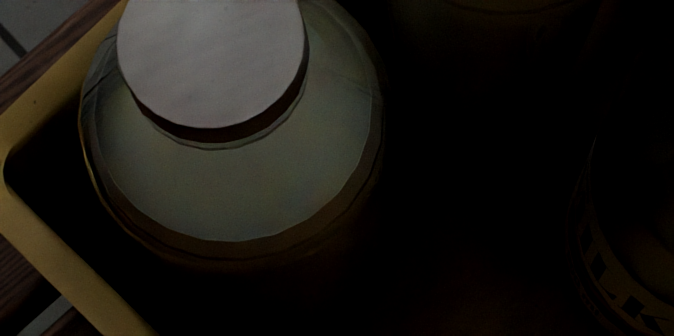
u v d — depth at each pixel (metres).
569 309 0.572
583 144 0.588
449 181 0.586
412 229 0.582
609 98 0.592
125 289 0.579
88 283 0.453
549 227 0.580
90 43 0.472
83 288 0.453
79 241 0.569
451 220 0.582
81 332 0.582
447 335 0.571
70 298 0.452
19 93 0.606
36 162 0.483
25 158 0.474
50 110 0.467
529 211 0.582
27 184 0.490
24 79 0.607
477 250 0.579
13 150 0.465
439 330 0.572
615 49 0.597
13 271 0.588
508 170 0.586
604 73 0.595
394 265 0.579
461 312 0.573
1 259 0.589
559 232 0.580
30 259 0.456
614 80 0.594
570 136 0.589
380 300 0.575
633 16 0.600
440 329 0.572
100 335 0.581
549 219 0.581
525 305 0.573
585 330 0.570
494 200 0.584
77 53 0.471
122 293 0.578
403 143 0.590
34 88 0.469
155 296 0.578
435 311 0.574
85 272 0.454
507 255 0.578
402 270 0.578
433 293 0.575
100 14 0.613
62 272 0.454
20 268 0.588
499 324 0.572
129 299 0.577
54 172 0.501
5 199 0.460
